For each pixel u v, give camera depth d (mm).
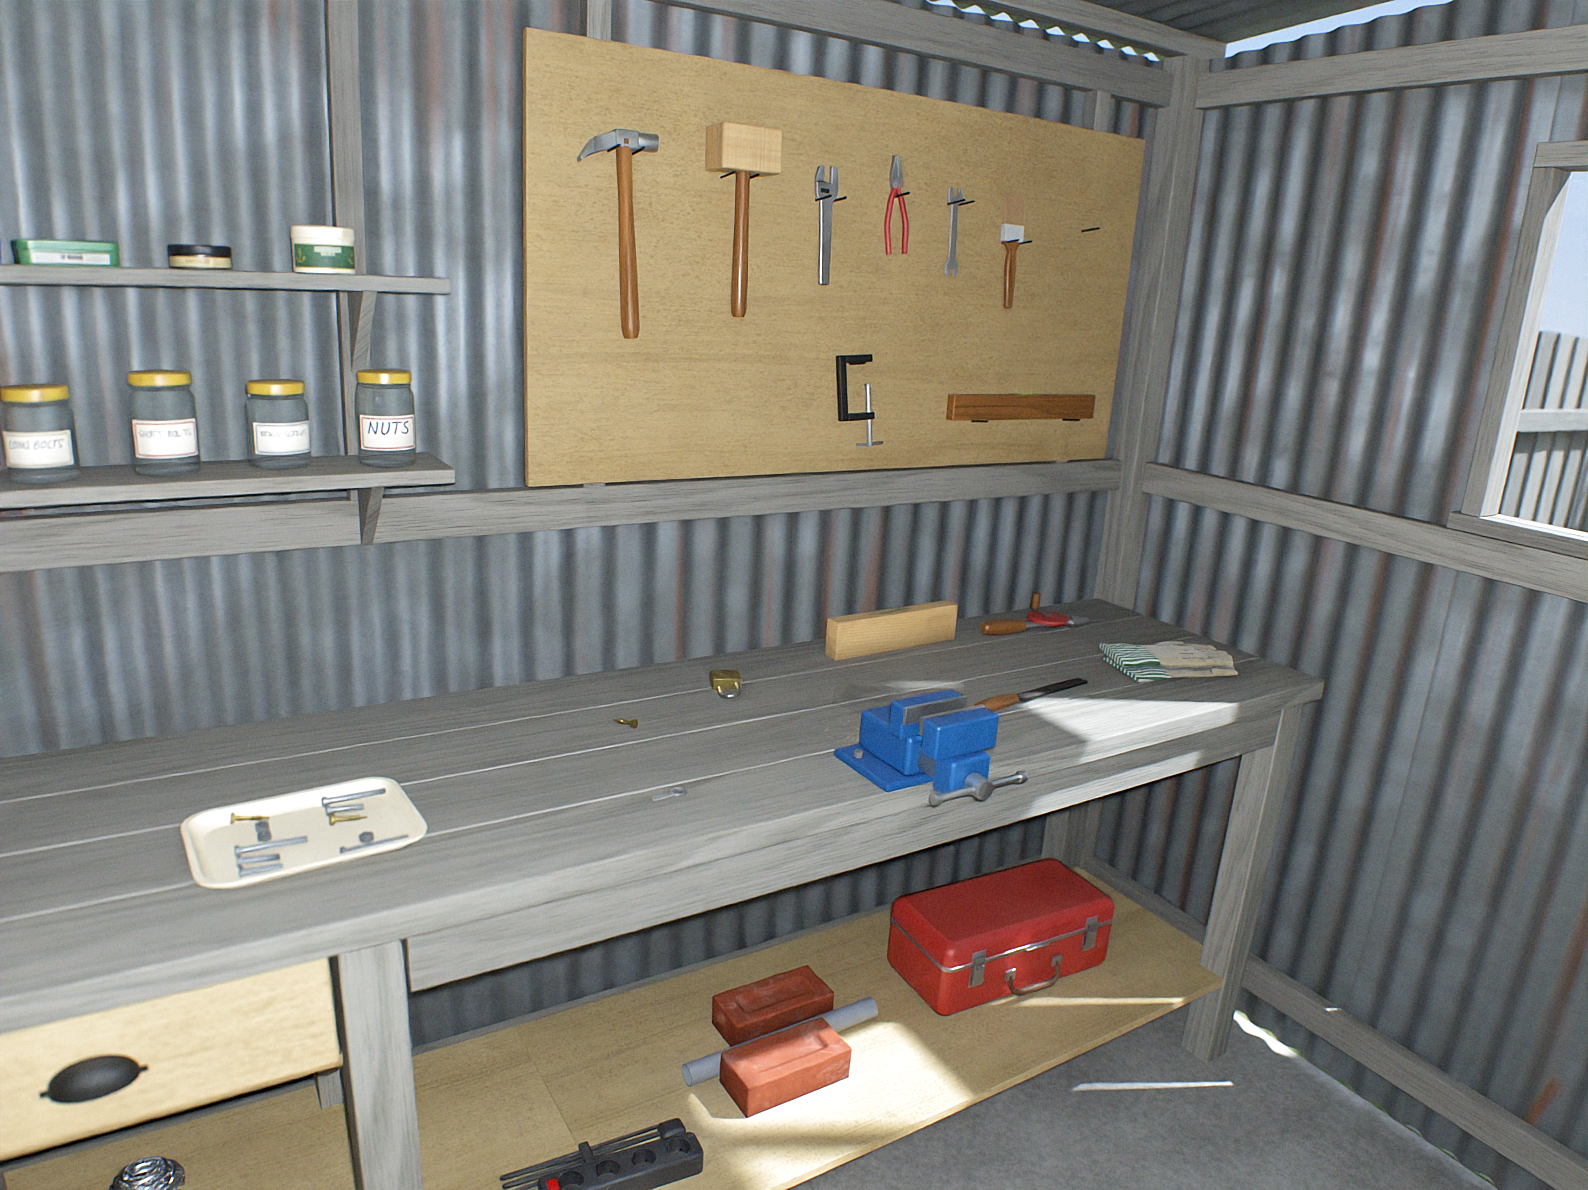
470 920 1176
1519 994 1842
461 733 1569
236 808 1279
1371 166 1933
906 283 1948
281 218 1451
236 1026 1085
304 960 1085
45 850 1184
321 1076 1689
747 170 1657
